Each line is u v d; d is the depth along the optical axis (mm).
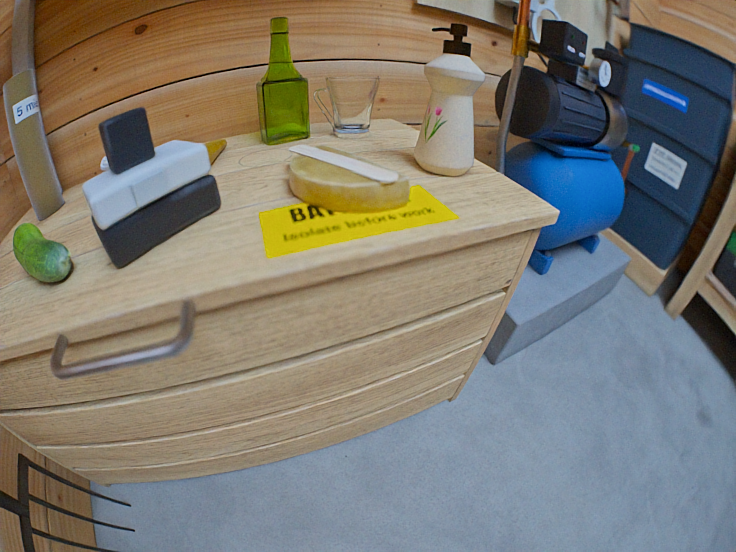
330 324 253
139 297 157
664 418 452
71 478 258
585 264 700
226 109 446
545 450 468
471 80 244
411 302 280
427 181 302
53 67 204
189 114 419
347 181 227
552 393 572
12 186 260
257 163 340
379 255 208
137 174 164
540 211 268
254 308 207
